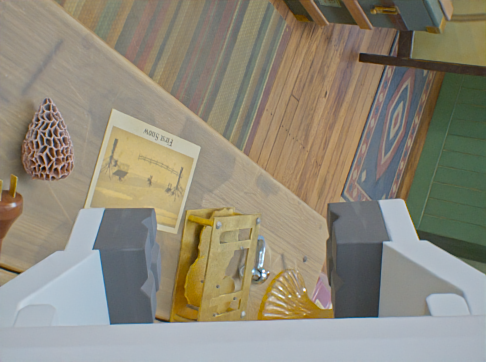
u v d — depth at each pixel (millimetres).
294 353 96
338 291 139
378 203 146
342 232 137
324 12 2487
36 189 588
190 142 744
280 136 2668
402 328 100
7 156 558
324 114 2925
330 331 100
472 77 3962
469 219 3723
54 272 128
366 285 138
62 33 580
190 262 781
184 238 764
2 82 541
